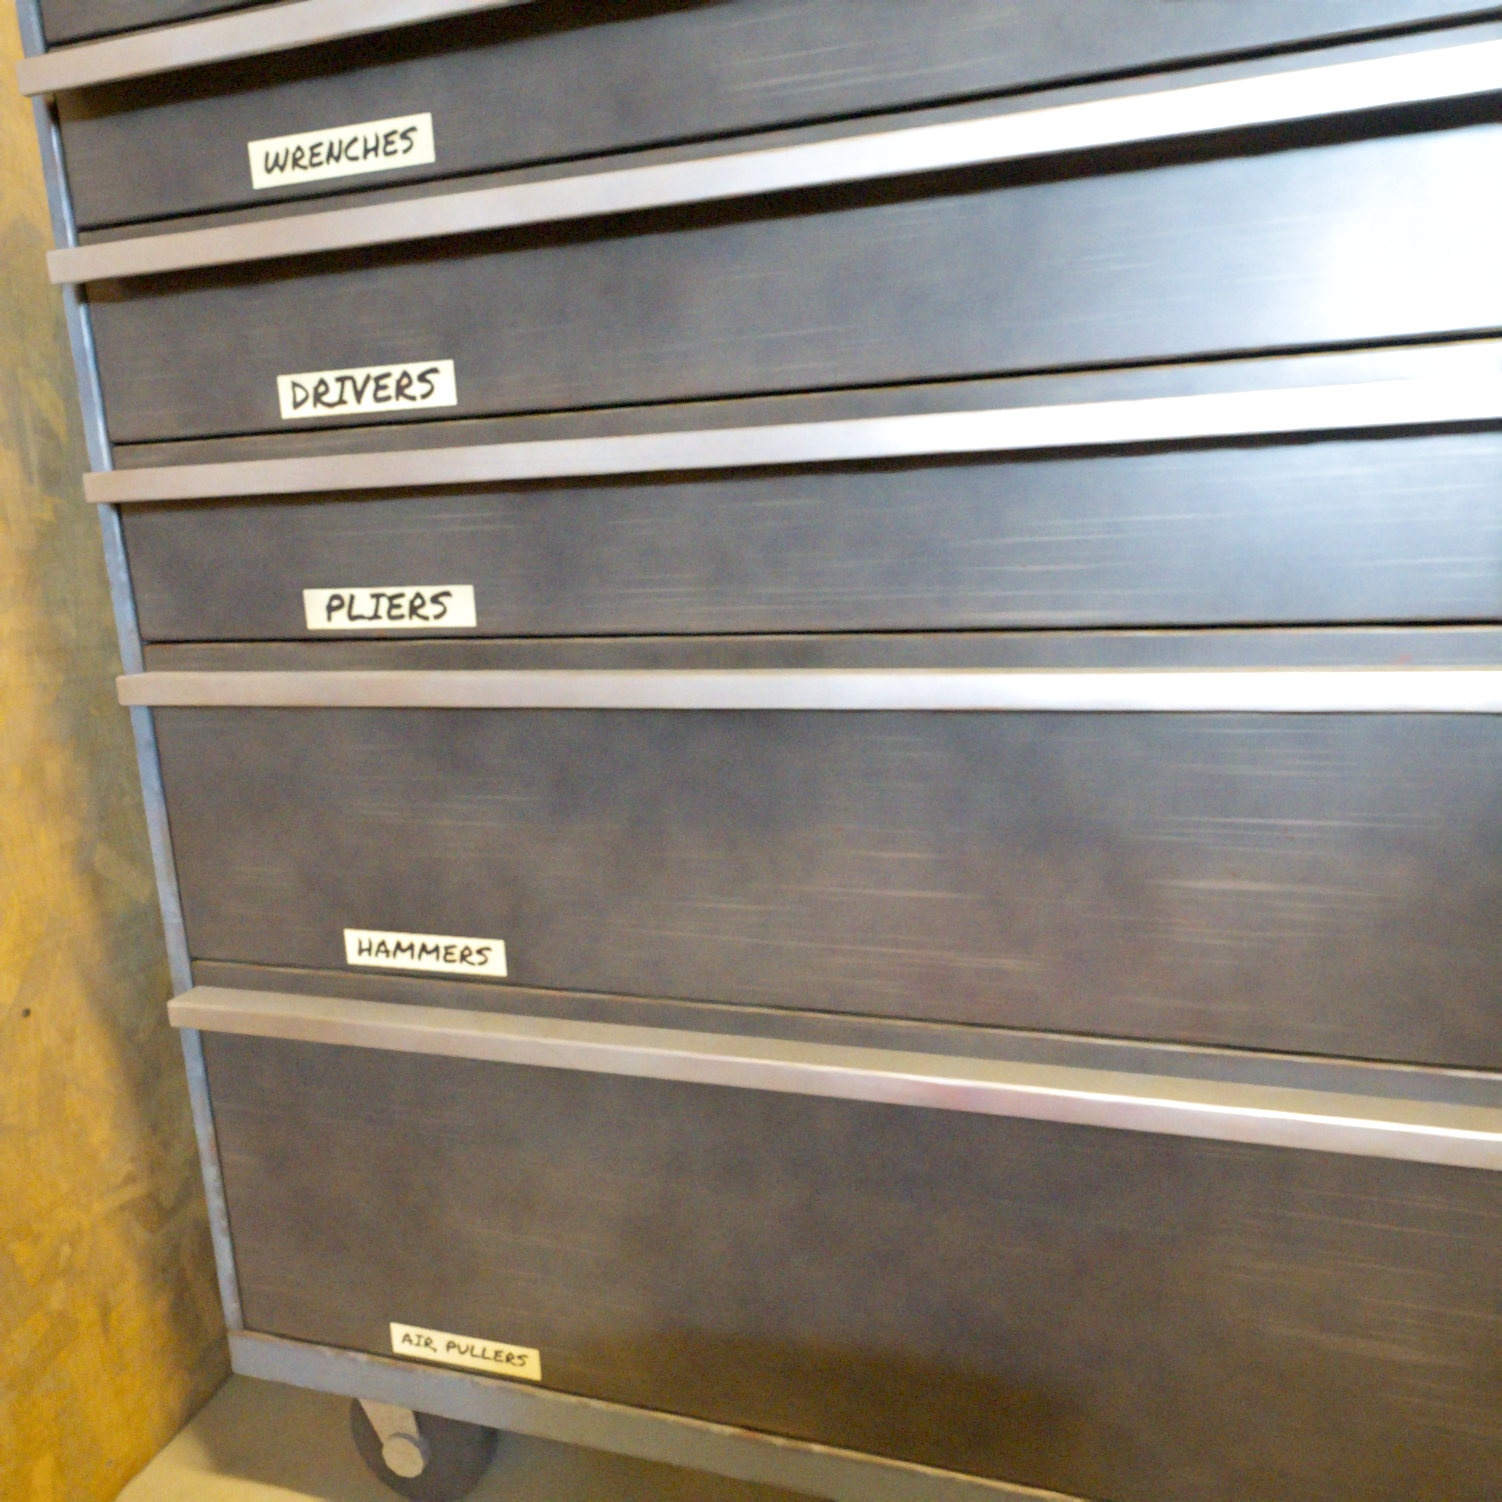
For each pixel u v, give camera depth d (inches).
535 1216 19.54
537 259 15.77
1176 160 13.29
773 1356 18.75
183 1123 26.89
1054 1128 16.42
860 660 15.71
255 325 17.27
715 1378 19.20
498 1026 18.29
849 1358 18.33
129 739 25.02
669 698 15.83
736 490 15.68
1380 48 12.50
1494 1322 15.22
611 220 15.35
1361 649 13.87
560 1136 19.01
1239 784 14.63
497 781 17.83
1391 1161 15.14
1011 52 13.53
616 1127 18.64
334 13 15.03
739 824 16.79
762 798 16.59
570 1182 19.16
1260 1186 15.73
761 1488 24.76
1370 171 12.77
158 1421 26.30
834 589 15.59
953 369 14.51
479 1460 23.82
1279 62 12.79
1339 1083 15.11
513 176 15.60
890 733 15.82
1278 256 13.21
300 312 17.00
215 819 19.63
